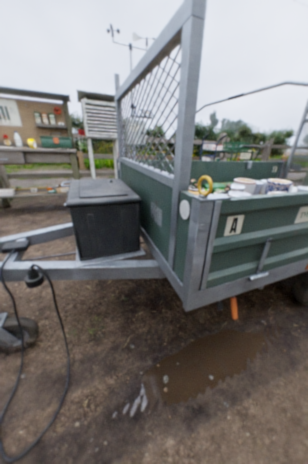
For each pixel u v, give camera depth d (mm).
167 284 1386
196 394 780
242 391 795
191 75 427
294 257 742
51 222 2336
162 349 945
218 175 1889
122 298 1237
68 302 1193
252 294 1327
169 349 946
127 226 812
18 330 874
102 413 712
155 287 1352
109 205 747
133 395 768
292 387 816
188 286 564
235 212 505
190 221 497
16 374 816
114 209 761
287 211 613
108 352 921
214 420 707
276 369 881
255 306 1228
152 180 758
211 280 589
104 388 783
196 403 752
